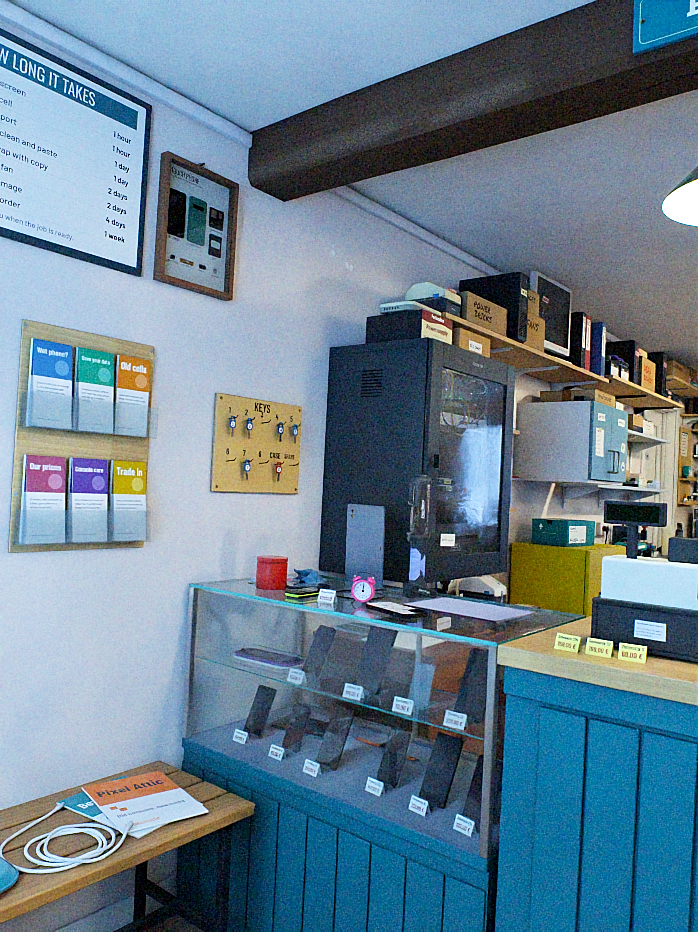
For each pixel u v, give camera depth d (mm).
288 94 2048
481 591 3193
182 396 2107
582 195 2643
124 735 1976
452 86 1813
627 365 4289
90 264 1866
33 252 1746
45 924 1803
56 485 1777
